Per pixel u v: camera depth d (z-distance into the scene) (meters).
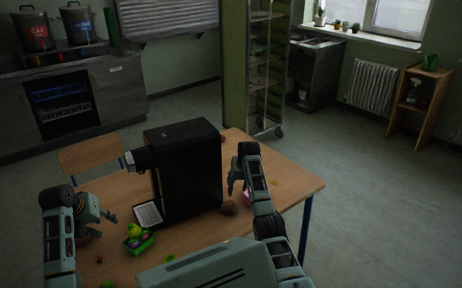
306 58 4.431
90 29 3.311
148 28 4.067
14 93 2.967
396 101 3.361
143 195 1.672
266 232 0.988
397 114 3.511
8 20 3.231
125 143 3.545
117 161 3.256
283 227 0.997
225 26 2.955
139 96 3.744
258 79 3.398
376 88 3.667
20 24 2.970
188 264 0.501
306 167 3.143
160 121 3.974
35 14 2.969
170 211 1.443
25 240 2.411
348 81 4.064
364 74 3.729
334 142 3.528
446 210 2.641
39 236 2.441
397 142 3.519
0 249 2.349
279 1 2.933
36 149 3.336
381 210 2.643
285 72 3.228
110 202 1.631
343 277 2.124
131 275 1.276
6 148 3.110
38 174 3.087
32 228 2.509
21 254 2.306
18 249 2.343
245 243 0.527
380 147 3.437
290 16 2.957
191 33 4.266
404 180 2.967
